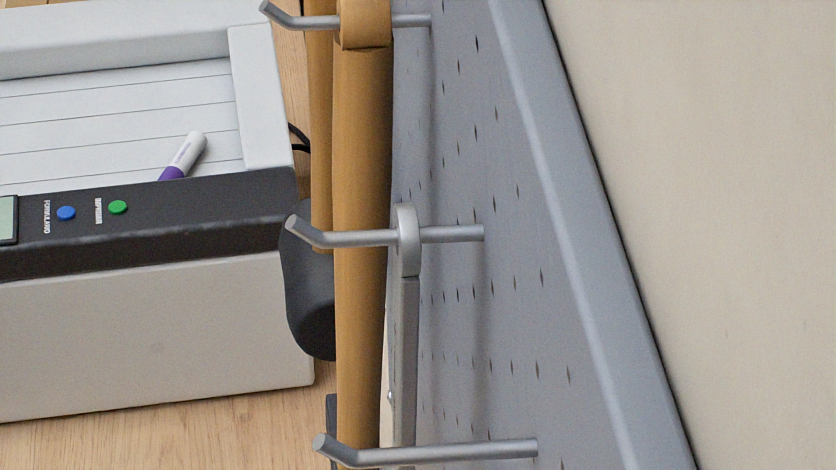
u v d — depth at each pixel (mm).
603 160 489
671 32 400
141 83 1765
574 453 478
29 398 1650
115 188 1583
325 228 958
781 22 319
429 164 776
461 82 638
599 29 477
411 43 801
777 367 343
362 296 794
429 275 826
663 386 429
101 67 1777
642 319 446
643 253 451
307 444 1654
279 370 1677
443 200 735
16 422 1679
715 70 366
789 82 318
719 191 373
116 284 1573
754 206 348
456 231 616
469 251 665
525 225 523
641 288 458
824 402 317
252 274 1590
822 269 310
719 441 394
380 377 840
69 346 1614
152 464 1638
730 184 364
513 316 567
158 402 1681
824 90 300
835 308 305
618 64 458
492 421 647
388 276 1081
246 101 1675
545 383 516
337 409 859
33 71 1767
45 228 1544
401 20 711
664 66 409
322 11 861
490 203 594
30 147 1693
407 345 636
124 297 1584
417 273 612
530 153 501
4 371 1622
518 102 515
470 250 661
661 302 437
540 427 534
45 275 1553
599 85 485
